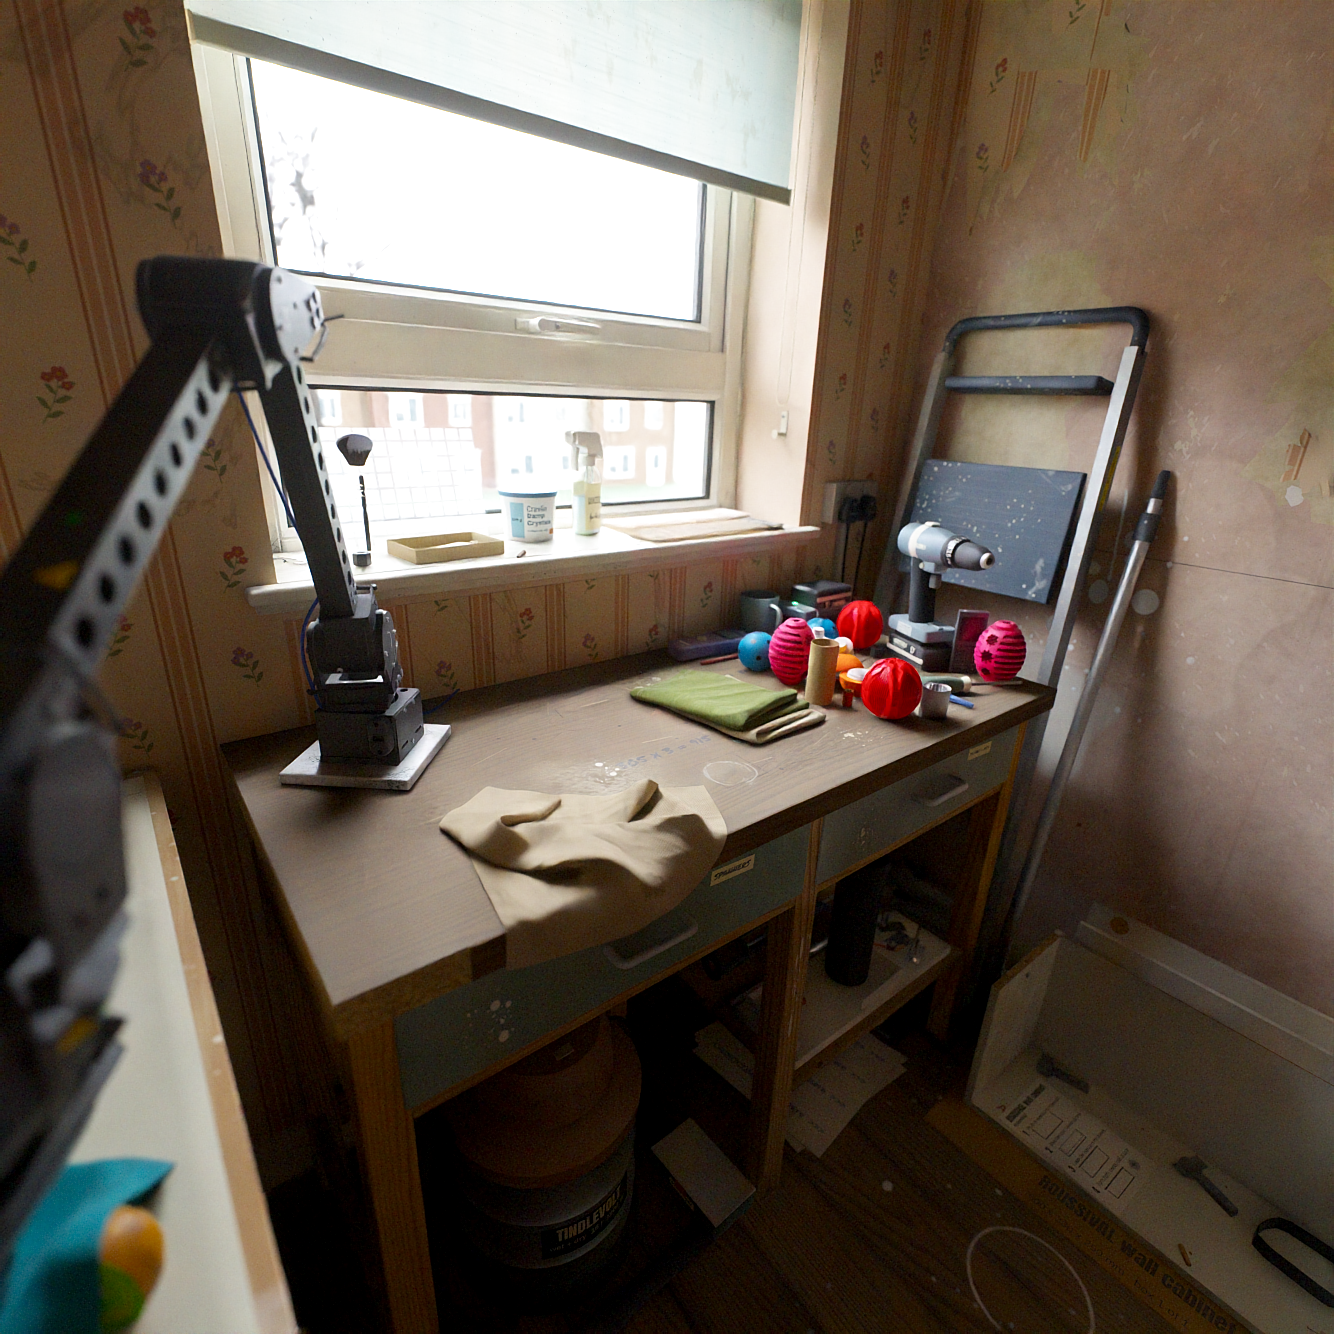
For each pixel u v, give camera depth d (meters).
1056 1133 1.297
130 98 0.716
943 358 1.485
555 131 1.044
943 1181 1.231
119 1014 0.311
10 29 0.655
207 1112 0.460
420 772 0.873
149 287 0.462
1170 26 1.144
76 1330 0.322
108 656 0.842
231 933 1.029
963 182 1.439
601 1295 1.058
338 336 1.065
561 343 1.282
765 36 1.213
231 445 0.854
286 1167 1.189
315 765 0.860
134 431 0.377
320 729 0.855
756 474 1.579
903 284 1.490
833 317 1.395
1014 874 1.644
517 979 0.689
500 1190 0.959
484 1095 0.971
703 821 0.764
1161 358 1.237
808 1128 1.307
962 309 1.489
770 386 1.500
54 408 0.749
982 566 1.159
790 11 1.228
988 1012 1.286
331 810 0.797
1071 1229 1.161
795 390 1.451
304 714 1.000
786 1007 1.039
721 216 1.427
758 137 1.262
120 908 0.281
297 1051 1.070
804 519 1.518
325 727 0.854
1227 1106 1.218
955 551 1.236
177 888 0.665
